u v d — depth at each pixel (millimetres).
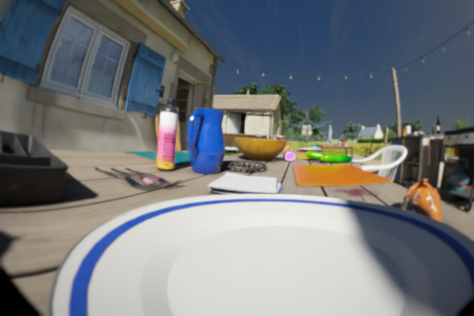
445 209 126
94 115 1628
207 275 71
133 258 61
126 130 2128
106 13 1631
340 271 70
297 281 68
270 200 189
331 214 149
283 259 93
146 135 2510
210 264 83
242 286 65
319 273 72
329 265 79
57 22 1003
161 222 111
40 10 727
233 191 303
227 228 136
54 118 1100
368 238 99
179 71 3333
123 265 51
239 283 67
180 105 4713
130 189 252
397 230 88
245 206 173
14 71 581
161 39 2767
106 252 53
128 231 82
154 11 2500
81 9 1265
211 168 484
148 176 361
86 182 211
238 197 191
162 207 132
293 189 376
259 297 56
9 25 419
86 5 1313
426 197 124
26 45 672
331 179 439
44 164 134
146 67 2403
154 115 2603
